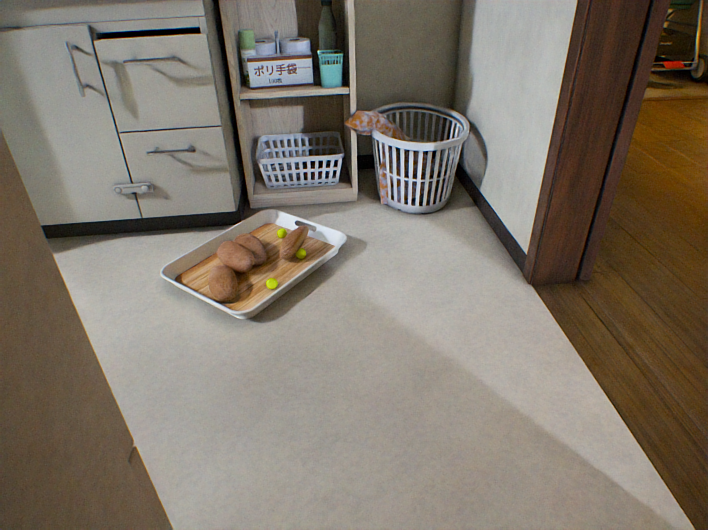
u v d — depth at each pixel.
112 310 1.280
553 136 1.130
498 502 0.824
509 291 1.308
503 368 1.079
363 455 0.907
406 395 1.023
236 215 1.625
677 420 0.950
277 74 1.533
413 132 1.942
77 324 0.251
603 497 0.824
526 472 0.869
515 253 1.412
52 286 0.230
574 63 1.015
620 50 0.998
